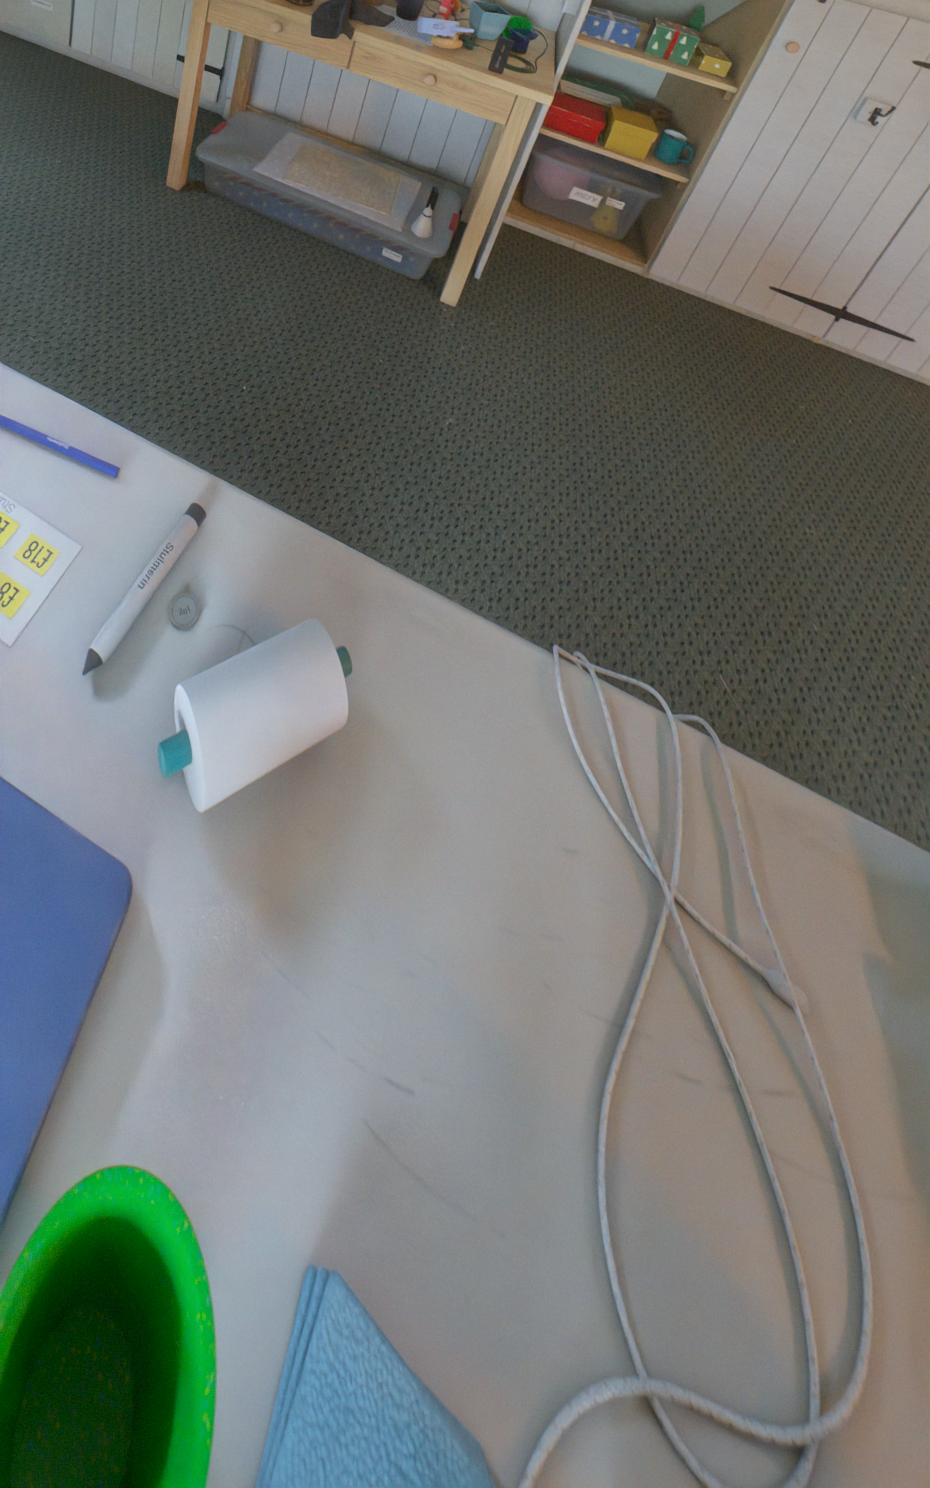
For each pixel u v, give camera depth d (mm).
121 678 478
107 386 1489
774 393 1909
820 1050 393
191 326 1688
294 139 2319
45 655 481
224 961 377
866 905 453
